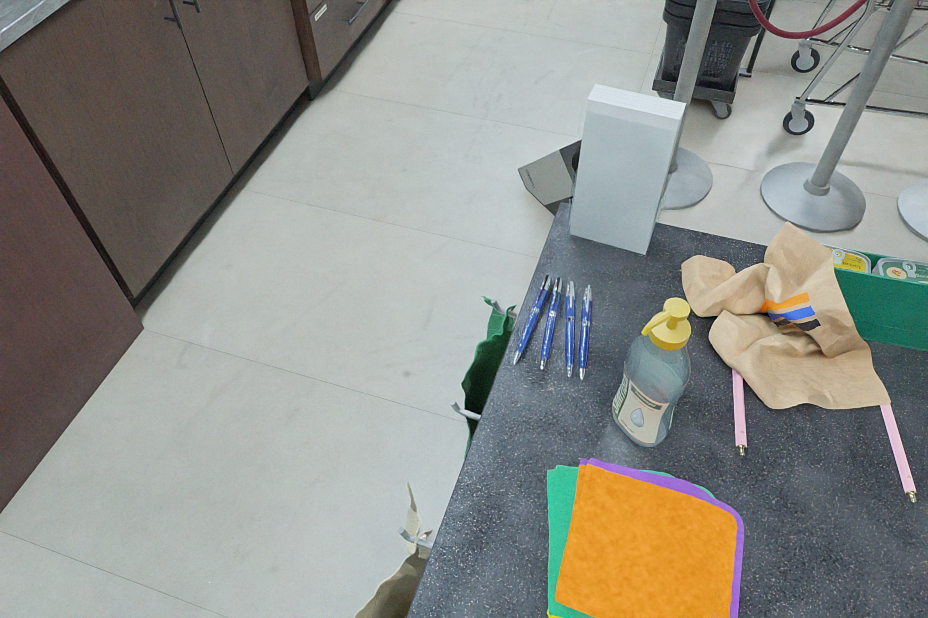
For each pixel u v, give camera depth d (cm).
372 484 168.9
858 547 67.9
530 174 226.4
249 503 166.4
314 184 236.6
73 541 161.4
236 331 198.4
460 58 282.3
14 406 162.1
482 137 250.7
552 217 224.8
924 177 233.7
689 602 62.9
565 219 96.6
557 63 279.0
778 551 67.8
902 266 85.4
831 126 251.3
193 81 195.8
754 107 259.0
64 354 173.0
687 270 86.2
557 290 86.4
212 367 190.9
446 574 67.0
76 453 175.4
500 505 71.2
